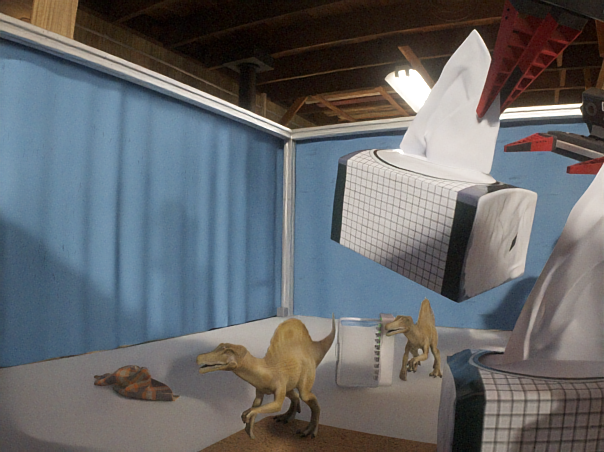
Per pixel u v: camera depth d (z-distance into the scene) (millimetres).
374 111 5949
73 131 891
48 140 841
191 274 1199
